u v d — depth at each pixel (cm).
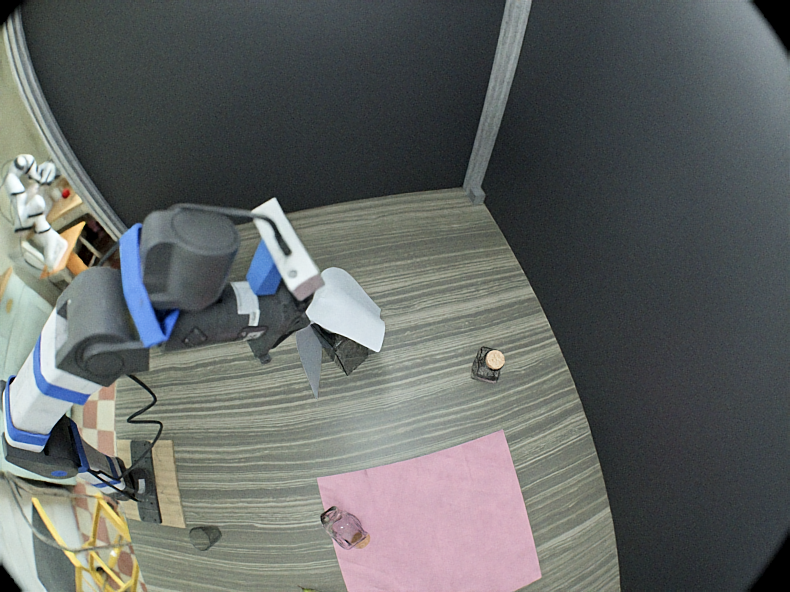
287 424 51.1
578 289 51.2
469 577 35.5
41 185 76.8
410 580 35.7
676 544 17.9
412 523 42.2
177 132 46.4
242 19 31.3
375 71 49.1
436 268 70.2
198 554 34.1
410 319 63.3
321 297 40.0
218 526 38.6
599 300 45.6
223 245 16.9
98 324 12.3
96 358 12.2
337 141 62.9
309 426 51.2
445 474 47.1
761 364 12.4
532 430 50.9
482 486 45.6
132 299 14.3
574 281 52.0
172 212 15.5
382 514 43.0
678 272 27.2
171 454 44.3
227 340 23.1
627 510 34.2
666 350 30.5
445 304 65.3
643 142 27.3
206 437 48.1
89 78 23.8
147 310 14.4
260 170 63.7
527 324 63.1
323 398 54.2
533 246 64.0
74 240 95.0
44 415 10.9
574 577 31.9
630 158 30.9
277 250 21.0
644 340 35.3
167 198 59.8
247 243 73.2
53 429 14.6
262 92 46.7
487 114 60.5
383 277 68.5
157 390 51.8
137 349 14.7
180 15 24.9
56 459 12.6
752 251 13.7
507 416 52.7
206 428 49.0
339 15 36.3
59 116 24.8
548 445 49.1
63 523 52.4
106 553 62.0
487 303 65.7
